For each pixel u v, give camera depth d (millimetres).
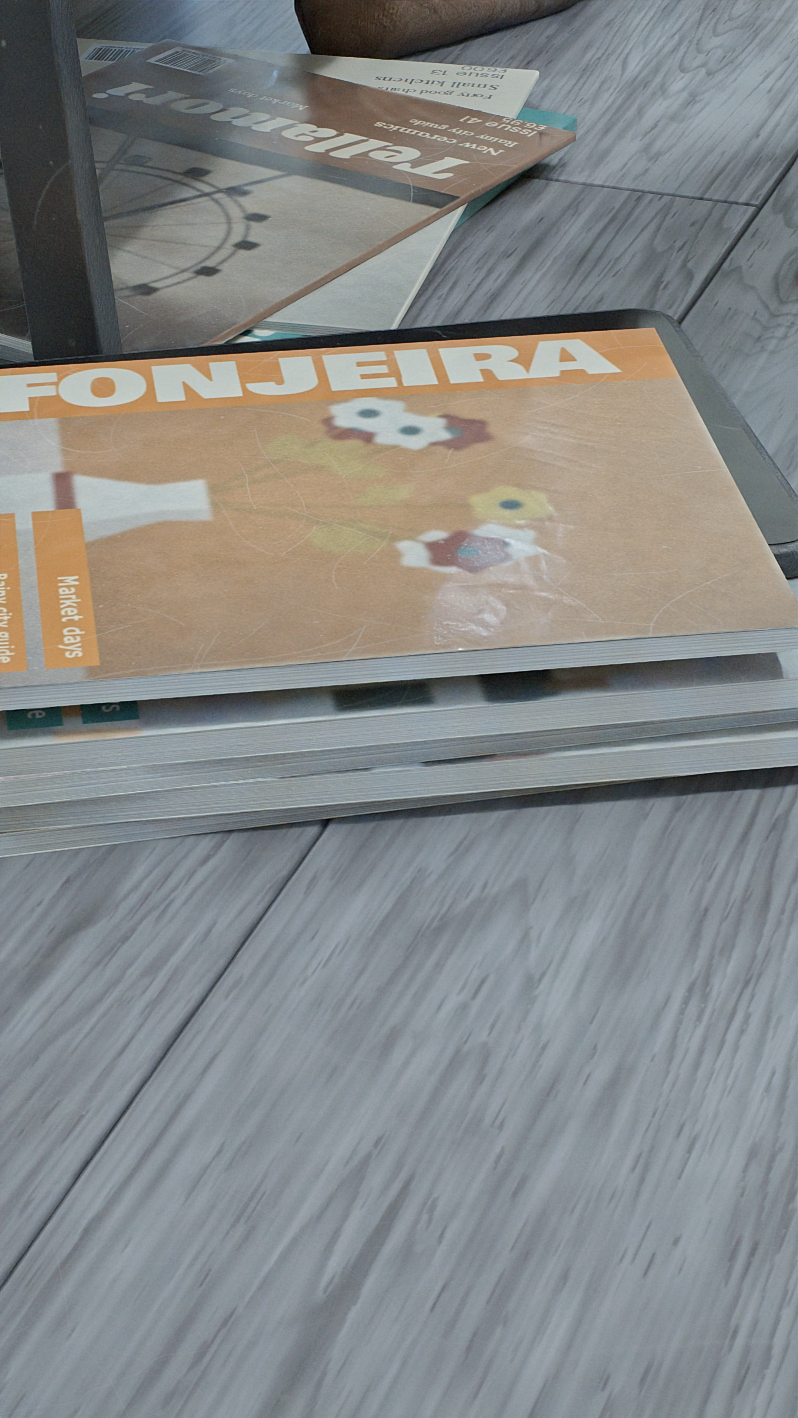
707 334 1101
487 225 1188
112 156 1210
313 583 842
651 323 1003
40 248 987
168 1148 715
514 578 844
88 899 802
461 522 873
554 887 805
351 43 1334
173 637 817
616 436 920
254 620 825
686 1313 667
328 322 1084
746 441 929
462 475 898
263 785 821
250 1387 648
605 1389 647
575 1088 734
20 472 902
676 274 1147
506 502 883
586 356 968
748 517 875
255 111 1252
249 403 940
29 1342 660
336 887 806
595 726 833
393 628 820
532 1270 679
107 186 1184
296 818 832
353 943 785
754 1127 721
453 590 838
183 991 768
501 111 1263
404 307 1096
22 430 925
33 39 952
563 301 1126
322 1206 698
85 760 808
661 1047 747
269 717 815
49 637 818
